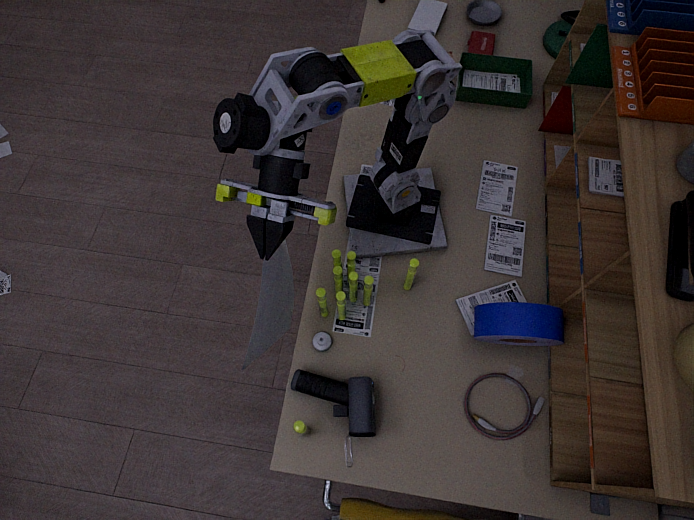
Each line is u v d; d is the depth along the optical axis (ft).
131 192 6.280
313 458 2.635
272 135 1.821
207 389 5.208
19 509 4.720
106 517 4.690
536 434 2.686
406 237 3.118
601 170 2.778
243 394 5.185
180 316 5.559
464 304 2.994
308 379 2.707
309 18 7.668
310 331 2.940
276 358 5.350
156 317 5.555
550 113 3.379
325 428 2.701
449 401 2.763
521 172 3.436
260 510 4.713
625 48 2.542
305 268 5.815
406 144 2.423
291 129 1.812
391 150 2.583
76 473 4.856
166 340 5.439
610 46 2.604
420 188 3.278
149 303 5.628
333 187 3.384
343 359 2.867
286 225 2.103
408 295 3.039
